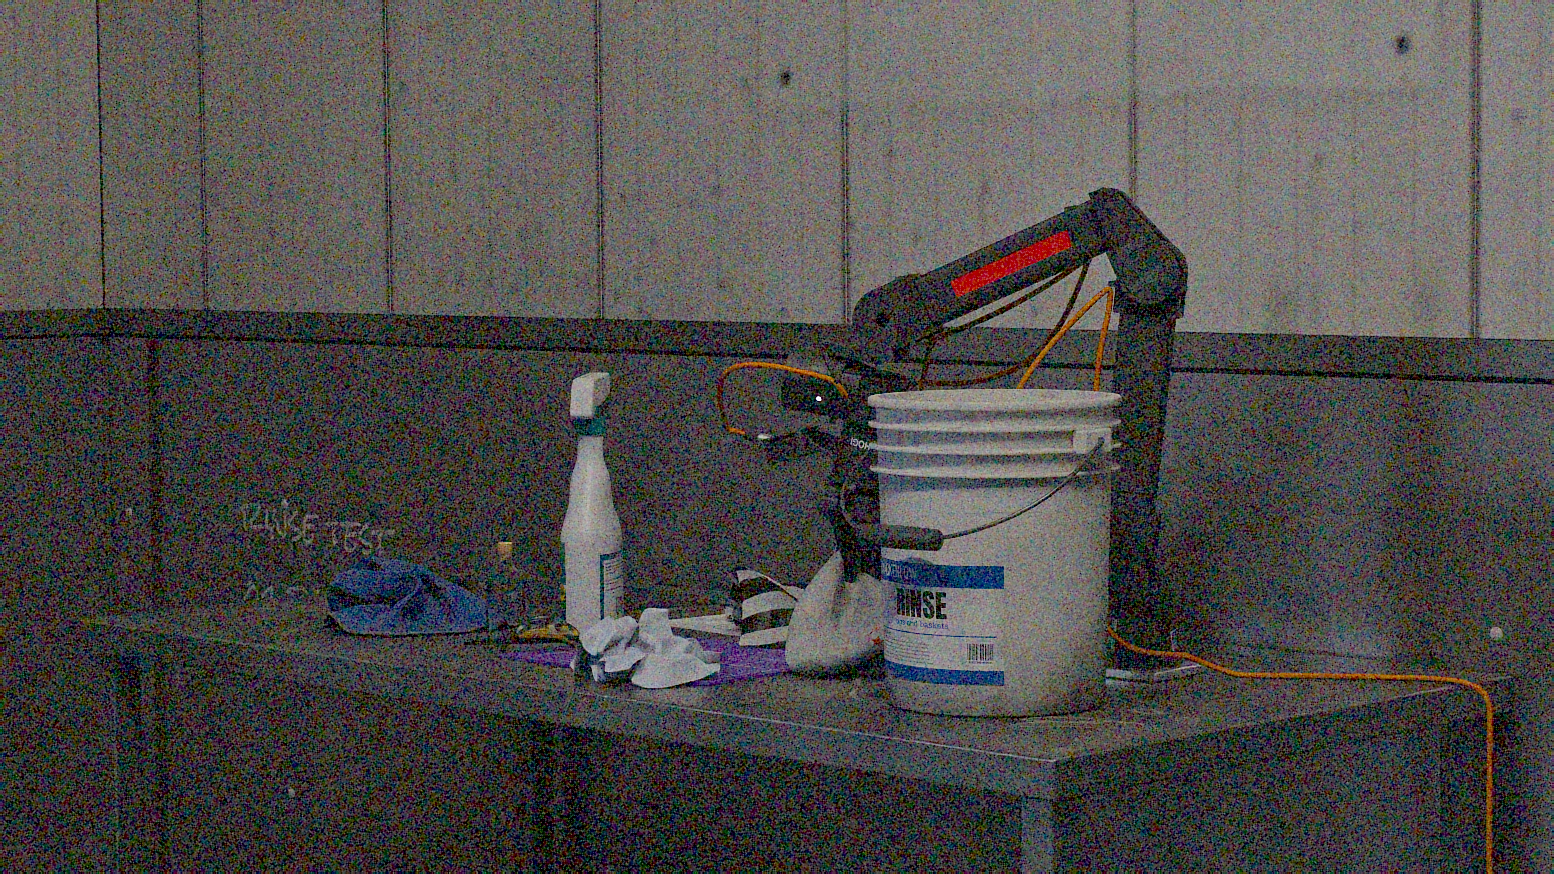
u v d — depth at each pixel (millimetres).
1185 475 3341
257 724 4510
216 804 4590
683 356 3864
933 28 3555
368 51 4259
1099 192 3025
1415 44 3118
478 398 4136
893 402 2840
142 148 4636
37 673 4672
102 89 4700
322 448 4373
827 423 3700
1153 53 3342
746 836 3829
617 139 3926
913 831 3638
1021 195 3478
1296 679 3046
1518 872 3084
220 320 4520
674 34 3846
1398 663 3149
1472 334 3089
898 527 2818
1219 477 3310
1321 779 3240
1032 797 2629
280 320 4422
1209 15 3289
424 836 4260
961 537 2816
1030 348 3477
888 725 2792
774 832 3795
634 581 3945
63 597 4697
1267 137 3246
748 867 3829
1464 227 3090
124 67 4658
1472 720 3043
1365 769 3202
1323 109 3197
